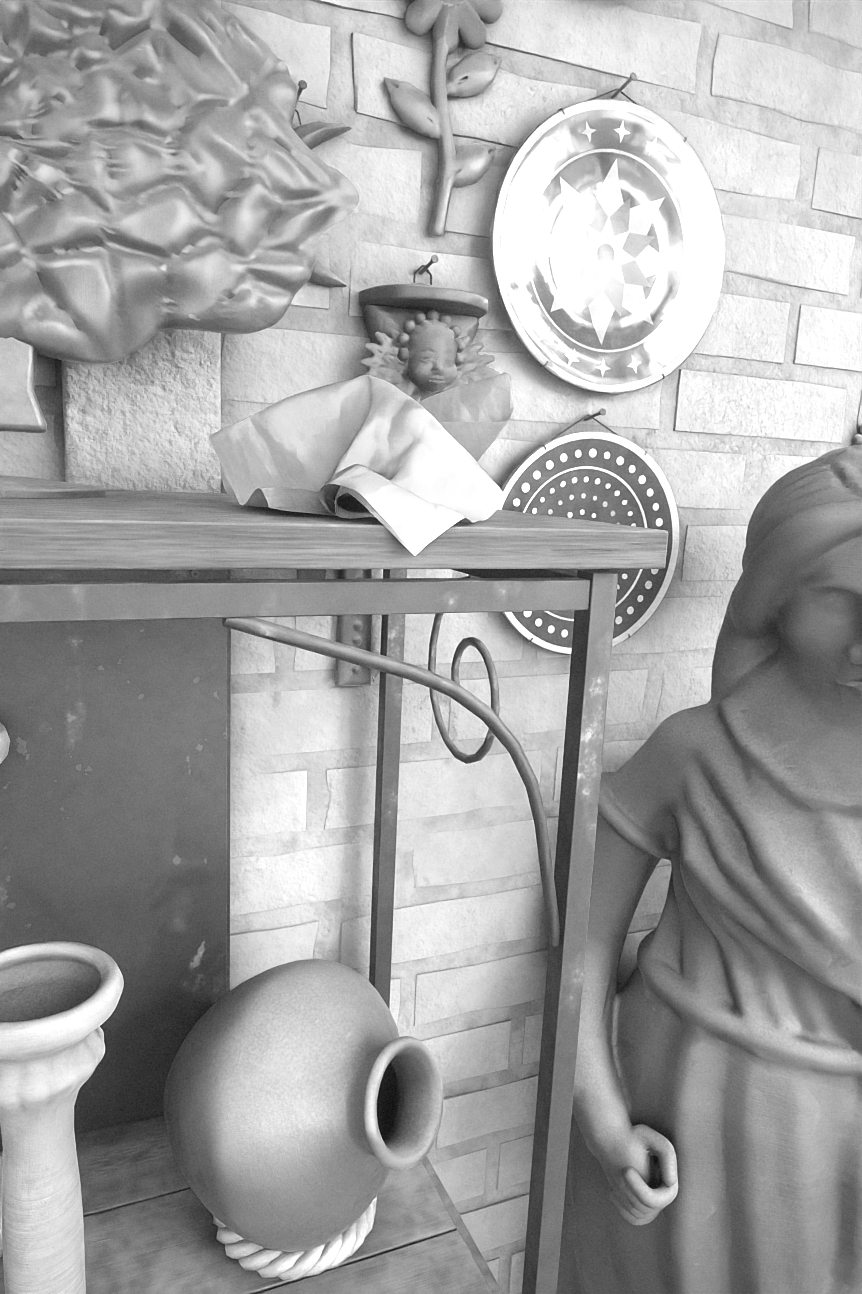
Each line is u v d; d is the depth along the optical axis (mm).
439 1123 768
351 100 891
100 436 830
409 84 894
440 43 897
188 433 860
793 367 1170
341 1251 784
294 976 796
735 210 1088
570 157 970
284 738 992
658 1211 965
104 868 882
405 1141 753
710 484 1149
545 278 995
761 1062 949
